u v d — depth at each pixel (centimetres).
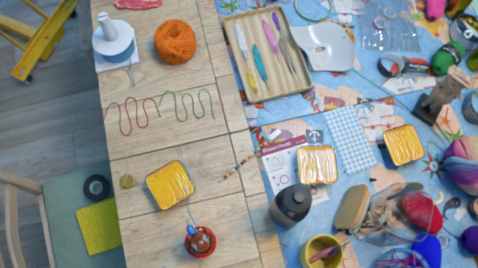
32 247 159.1
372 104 99.7
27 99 181.2
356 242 88.7
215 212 90.9
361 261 87.3
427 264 79.7
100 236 116.6
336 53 103.6
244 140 96.5
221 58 103.7
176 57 98.6
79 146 173.9
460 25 102.9
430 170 94.2
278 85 100.7
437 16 105.5
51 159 171.8
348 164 94.3
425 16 109.2
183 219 90.3
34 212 164.0
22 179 111.7
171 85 101.1
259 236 89.2
